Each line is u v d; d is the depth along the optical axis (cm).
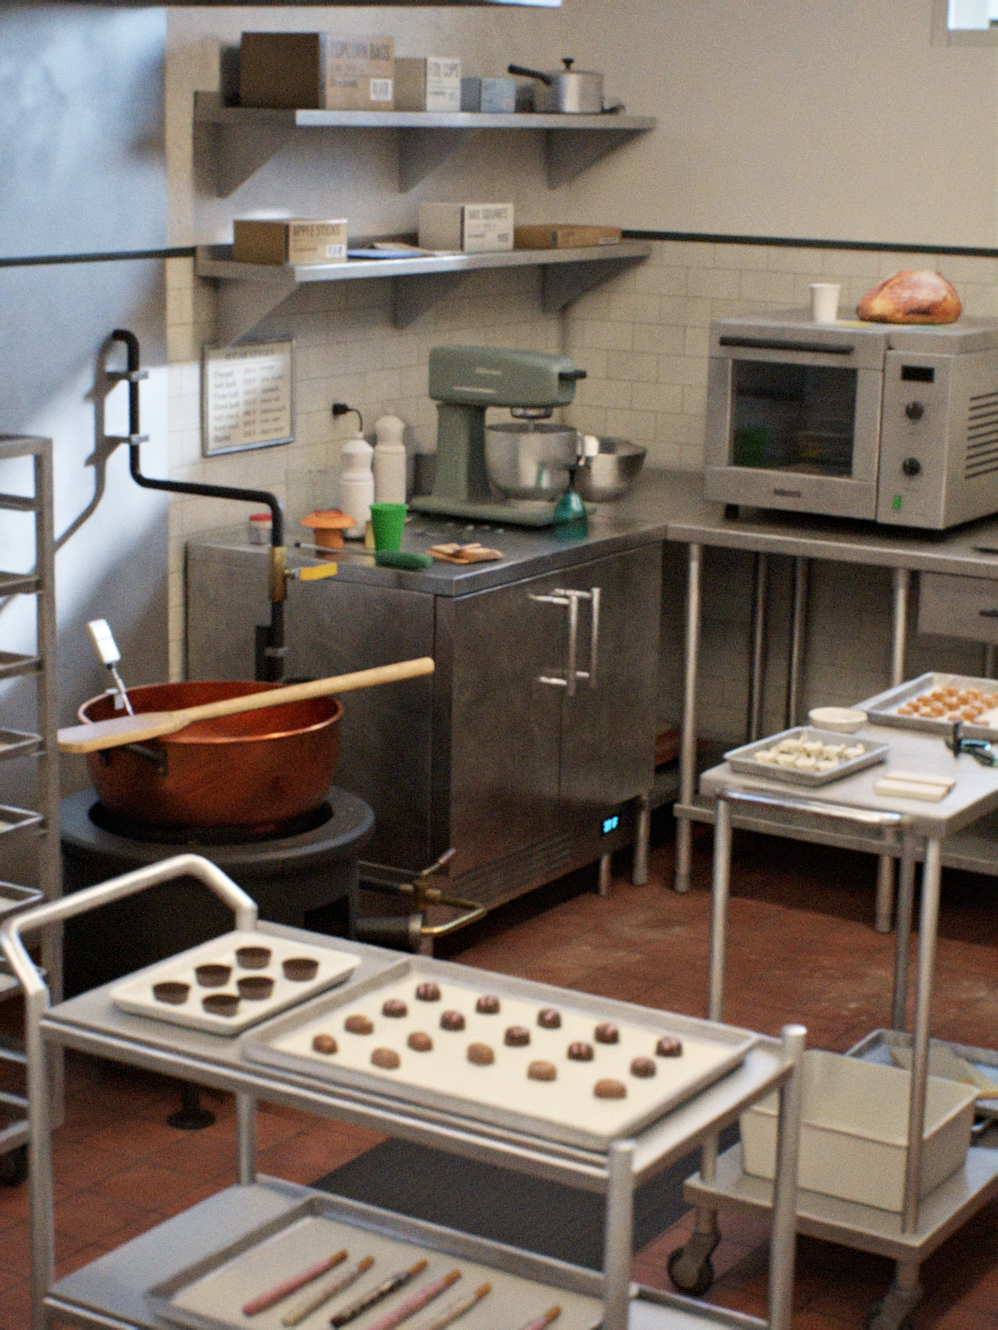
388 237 601.6
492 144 636.8
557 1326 281.1
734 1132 468.2
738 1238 425.6
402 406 618.3
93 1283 289.8
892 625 570.8
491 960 561.1
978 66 605.6
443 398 591.3
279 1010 281.4
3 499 416.5
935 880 369.5
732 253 648.2
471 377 585.4
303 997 285.3
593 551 565.1
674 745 640.6
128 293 526.2
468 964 558.2
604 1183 242.4
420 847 533.6
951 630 560.6
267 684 500.6
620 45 654.8
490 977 289.3
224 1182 442.9
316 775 469.2
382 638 529.5
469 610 524.1
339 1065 261.0
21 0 488.4
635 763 595.6
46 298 505.4
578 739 570.7
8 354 498.3
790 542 575.7
